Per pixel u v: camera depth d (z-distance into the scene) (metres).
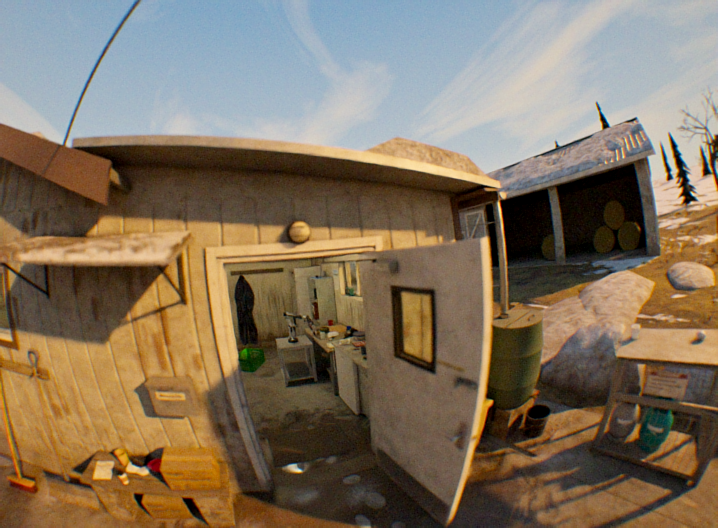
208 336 1.380
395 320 1.428
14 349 0.689
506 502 0.651
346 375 2.688
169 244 0.986
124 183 1.238
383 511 0.928
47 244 0.776
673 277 1.856
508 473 0.919
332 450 1.809
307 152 1.401
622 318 2.014
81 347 1.008
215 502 0.782
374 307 1.659
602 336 1.460
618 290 2.793
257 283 5.484
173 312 1.330
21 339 0.752
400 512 0.887
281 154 1.401
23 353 0.730
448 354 1.017
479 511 0.675
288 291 5.677
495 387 1.577
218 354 1.377
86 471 0.536
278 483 1.303
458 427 0.857
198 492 0.788
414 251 1.285
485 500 0.754
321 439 2.012
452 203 2.151
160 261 0.843
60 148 0.880
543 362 2.292
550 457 0.845
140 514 0.560
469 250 0.949
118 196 1.303
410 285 1.314
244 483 1.171
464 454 0.764
